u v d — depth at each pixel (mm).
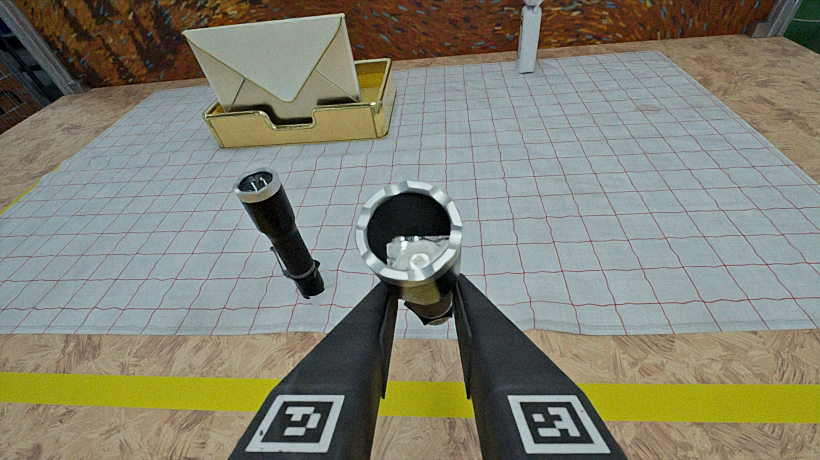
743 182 415
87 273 416
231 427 279
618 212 401
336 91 527
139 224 472
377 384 102
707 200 401
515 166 480
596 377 279
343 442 67
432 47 776
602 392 271
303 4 727
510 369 88
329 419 71
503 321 115
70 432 288
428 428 265
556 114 565
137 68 840
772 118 503
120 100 802
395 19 740
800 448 233
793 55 636
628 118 537
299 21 459
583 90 613
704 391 264
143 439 279
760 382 264
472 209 428
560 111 571
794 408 249
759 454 233
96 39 795
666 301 318
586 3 701
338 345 100
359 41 774
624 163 462
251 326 342
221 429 279
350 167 513
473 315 121
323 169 516
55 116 776
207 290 380
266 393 296
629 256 357
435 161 505
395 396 284
